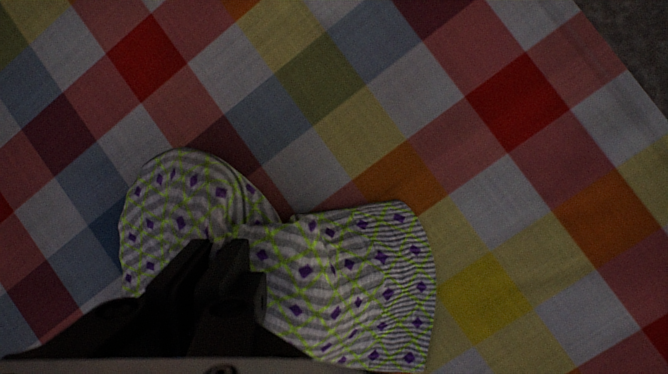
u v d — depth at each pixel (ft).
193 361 0.217
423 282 0.576
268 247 0.463
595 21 2.695
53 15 0.658
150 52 0.636
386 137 0.589
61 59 0.660
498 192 0.569
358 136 0.594
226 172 0.503
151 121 0.642
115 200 0.657
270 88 0.611
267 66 0.610
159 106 0.638
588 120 0.548
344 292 0.520
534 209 0.563
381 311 0.569
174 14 0.627
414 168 0.585
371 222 0.575
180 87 0.632
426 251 0.577
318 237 0.487
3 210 0.689
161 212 0.577
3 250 0.693
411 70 0.579
